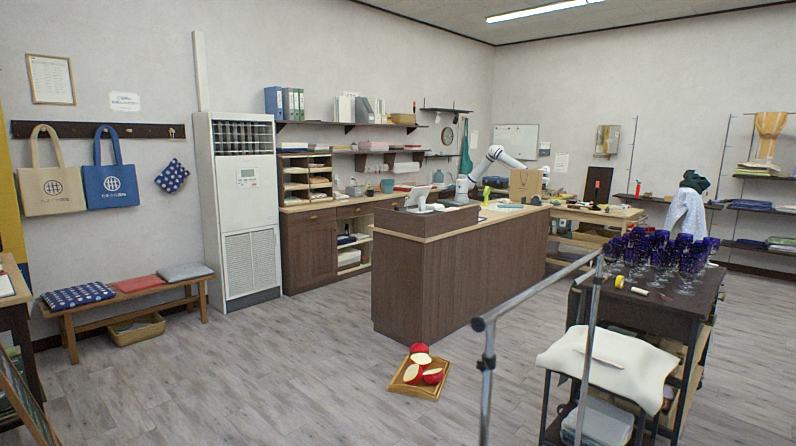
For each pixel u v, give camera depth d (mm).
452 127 6351
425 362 2811
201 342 3205
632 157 5709
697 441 2230
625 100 5671
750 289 4497
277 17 3998
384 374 2812
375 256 3283
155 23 3262
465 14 5145
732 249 5103
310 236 4156
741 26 4752
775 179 4477
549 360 1842
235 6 3692
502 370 2880
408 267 3048
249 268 3794
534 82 6504
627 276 2312
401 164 5401
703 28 4988
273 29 3987
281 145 3981
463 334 3392
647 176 5621
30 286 2869
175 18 3359
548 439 1955
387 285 3235
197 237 3762
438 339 3274
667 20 5210
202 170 3564
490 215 3761
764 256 4905
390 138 5395
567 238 4713
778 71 4597
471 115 6677
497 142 7085
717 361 3034
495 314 957
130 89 3208
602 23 5467
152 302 3566
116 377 2736
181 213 3627
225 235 3574
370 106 4808
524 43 6524
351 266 4714
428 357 2870
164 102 3395
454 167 6554
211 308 3825
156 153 3410
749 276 4923
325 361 2962
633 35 5496
